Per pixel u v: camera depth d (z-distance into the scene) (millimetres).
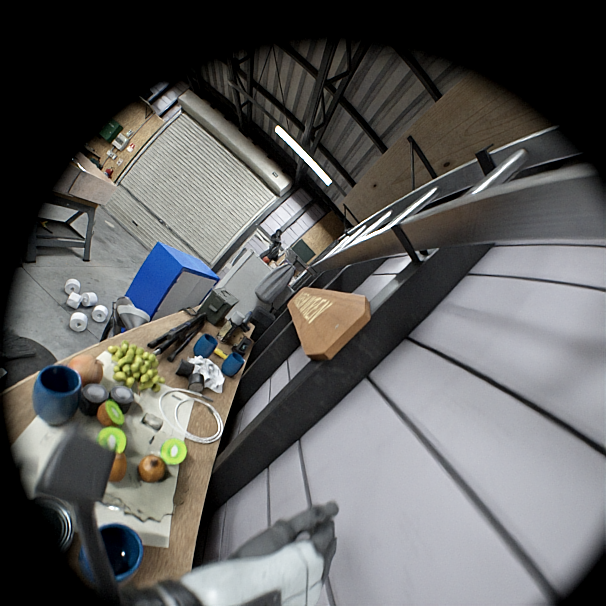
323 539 134
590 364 124
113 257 1892
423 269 332
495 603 78
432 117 437
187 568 205
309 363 394
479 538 123
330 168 2710
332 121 1818
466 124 382
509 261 288
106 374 326
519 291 242
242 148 2537
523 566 87
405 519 182
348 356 368
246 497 415
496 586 87
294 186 3376
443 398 249
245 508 389
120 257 2048
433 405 254
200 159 2585
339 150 2280
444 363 282
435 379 277
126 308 771
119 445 241
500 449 160
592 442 99
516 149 203
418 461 219
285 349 857
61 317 872
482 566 105
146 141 2012
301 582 96
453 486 172
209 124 2124
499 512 126
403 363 349
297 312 771
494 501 135
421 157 639
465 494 165
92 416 246
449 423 221
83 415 231
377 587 145
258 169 2841
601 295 134
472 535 129
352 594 152
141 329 524
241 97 1881
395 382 334
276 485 373
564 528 80
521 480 128
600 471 80
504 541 113
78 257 1275
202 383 554
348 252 578
